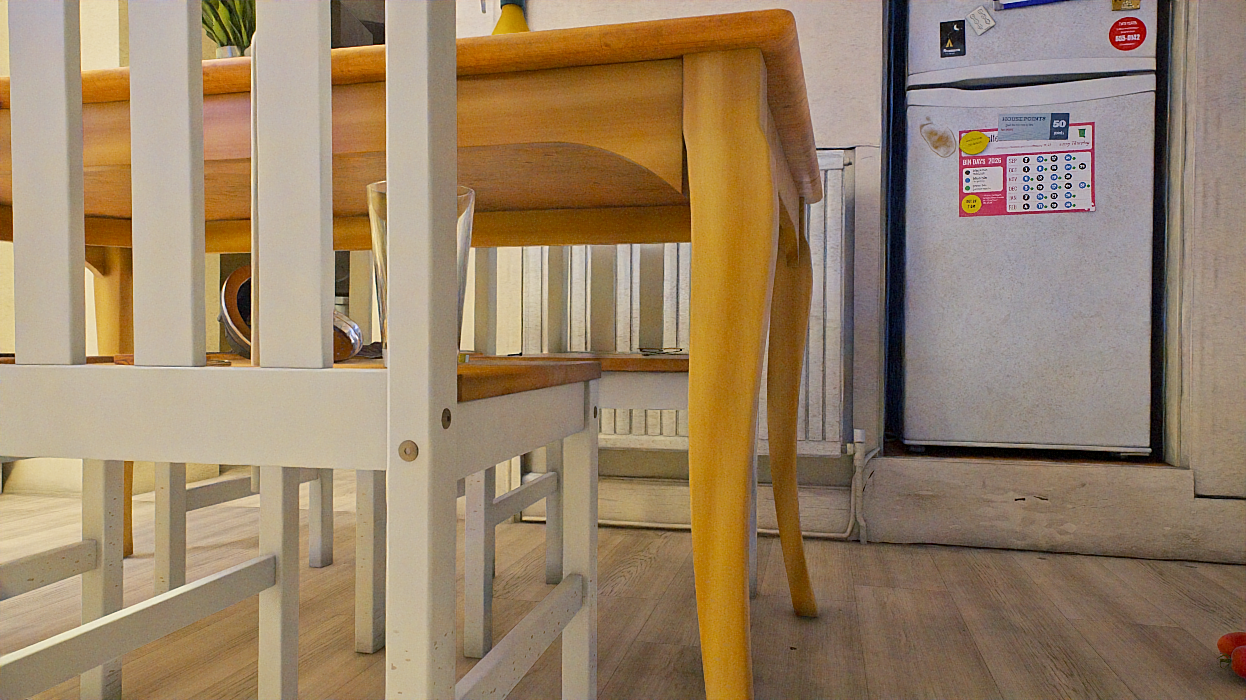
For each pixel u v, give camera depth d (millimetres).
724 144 702
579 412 908
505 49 732
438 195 542
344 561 1829
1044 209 2025
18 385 611
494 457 662
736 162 698
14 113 609
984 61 2053
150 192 587
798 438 1986
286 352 568
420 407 536
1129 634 1408
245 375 573
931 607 1537
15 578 968
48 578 1013
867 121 2037
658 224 1516
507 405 690
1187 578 1750
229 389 575
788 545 1454
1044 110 2024
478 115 775
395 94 535
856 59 2043
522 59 738
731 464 720
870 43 2035
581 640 933
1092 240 2003
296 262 565
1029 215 2033
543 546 1969
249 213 1652
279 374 567
